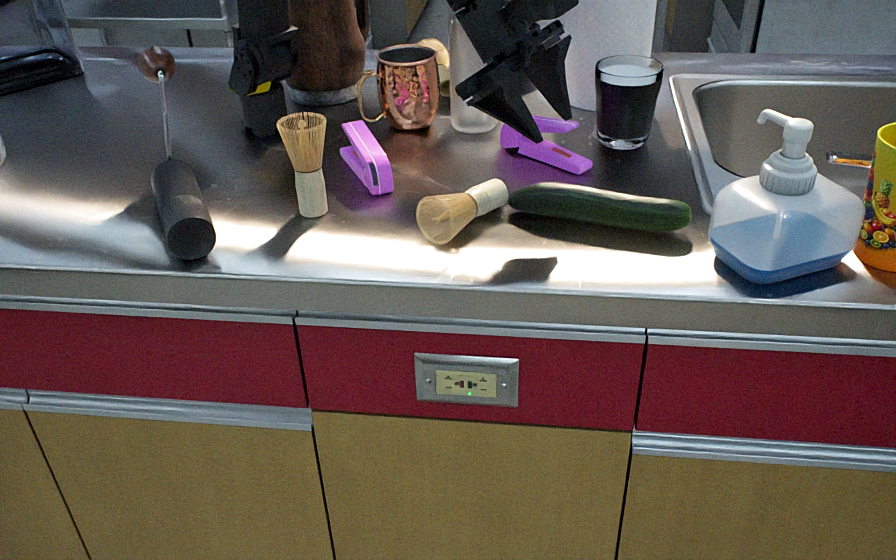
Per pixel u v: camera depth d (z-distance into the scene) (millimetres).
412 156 1042
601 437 910
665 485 941
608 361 848
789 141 748
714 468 915
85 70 1363
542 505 987
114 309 895
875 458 895
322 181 900
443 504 1009
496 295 791
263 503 1054
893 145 785
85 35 3482
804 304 753
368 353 884
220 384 940
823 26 3080
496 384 880
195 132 1129
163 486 1060
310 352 894
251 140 1100
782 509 939
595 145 1053
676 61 1311
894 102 1209
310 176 886
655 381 855
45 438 1036
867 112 1222
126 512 1103
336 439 967
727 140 1271
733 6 3507
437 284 796
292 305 831
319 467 1008
